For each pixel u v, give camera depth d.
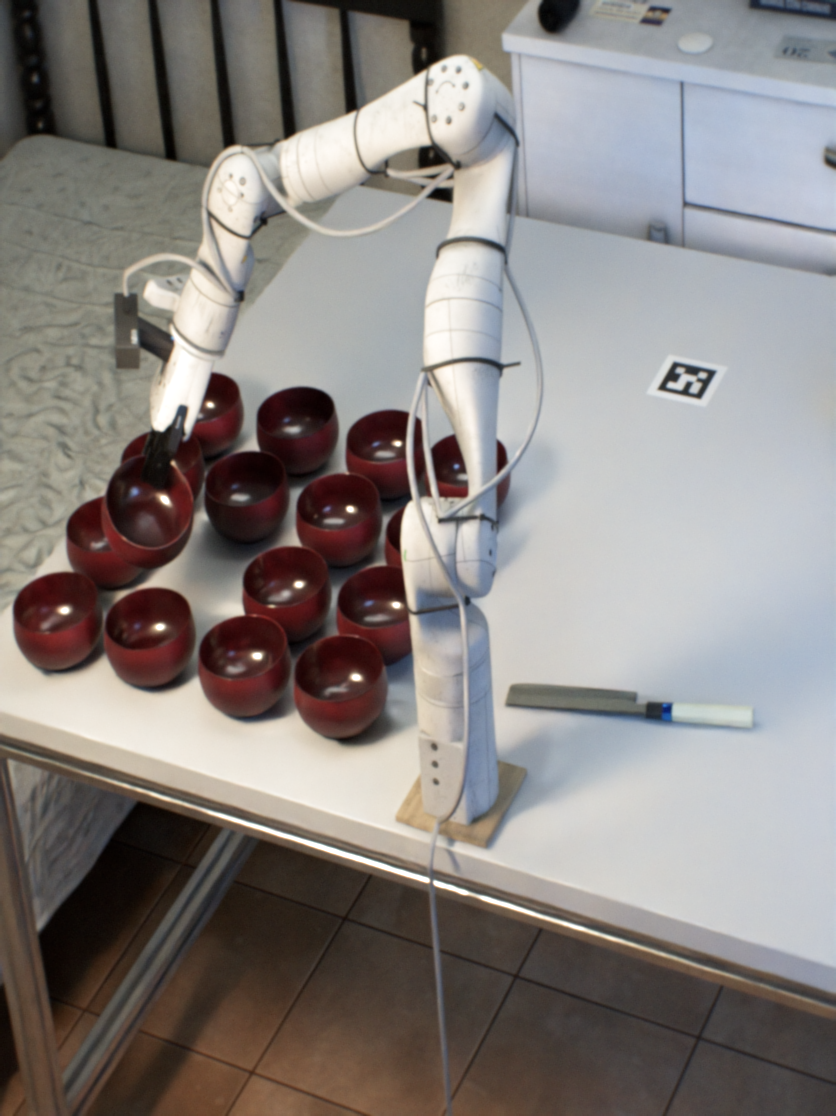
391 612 3.311
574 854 2.983
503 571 3.388
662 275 3.888
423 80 2.967
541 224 4.029
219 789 3.147
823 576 3.320
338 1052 4.034
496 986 4.108
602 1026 4.025
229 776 3.137
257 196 3.094
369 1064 4.010
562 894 2.959
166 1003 4.144
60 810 3.922
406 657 3.275
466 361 2.893
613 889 2.936
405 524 2.876
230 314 3.176
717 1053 3.963
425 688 2.956
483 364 2.902
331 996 4.123
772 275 3.861
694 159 4.064
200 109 5.118
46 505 4.236
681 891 2.924
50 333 4.628
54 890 3.943
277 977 4.165
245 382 3.774
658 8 4.124
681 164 4.079
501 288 2.942
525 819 3.034
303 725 3.195
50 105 5.235
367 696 3.117
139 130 5.217
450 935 4.200
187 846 4.412
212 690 3.173
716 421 3.596
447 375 2.901
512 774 3.079
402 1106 3.941
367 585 3.305
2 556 4.144
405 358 3.783
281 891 4.311
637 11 4.124
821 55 3.961
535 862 2.979
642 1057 3.970
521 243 3.992
